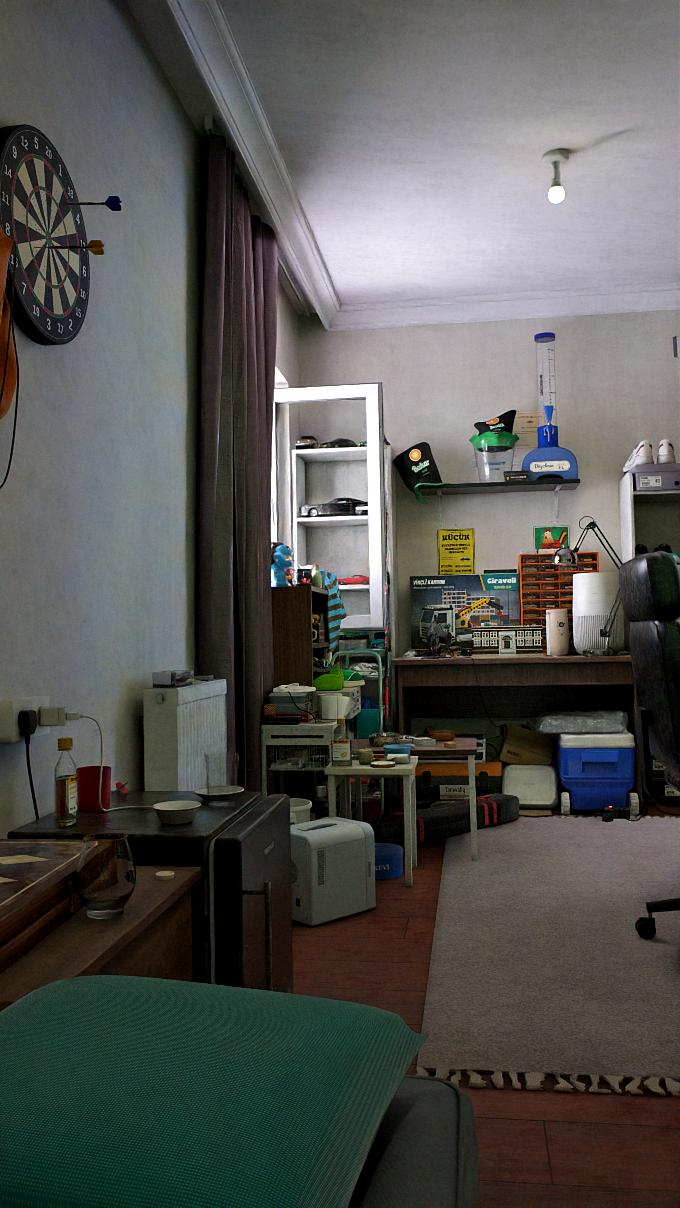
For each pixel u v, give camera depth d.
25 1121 0.609
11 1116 0.615
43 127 2.085
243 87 2.999
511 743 4.556
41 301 1.978
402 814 3.828
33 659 1.986
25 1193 0.557
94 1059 0.695
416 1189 0.731
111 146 2.492
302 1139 0.604
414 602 4.954
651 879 3.147
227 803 1.997
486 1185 1.430
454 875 3.257
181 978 1.575
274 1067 0.677
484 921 2.731
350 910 2.819
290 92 3.081
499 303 5.017
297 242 4.152
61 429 2.150
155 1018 0.766
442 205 3.929
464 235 4.233
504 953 2.455
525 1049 1.885
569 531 4.974
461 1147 0.812
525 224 4.127
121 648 2.488
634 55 2.905
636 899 2.918
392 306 5.069
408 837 3.153
